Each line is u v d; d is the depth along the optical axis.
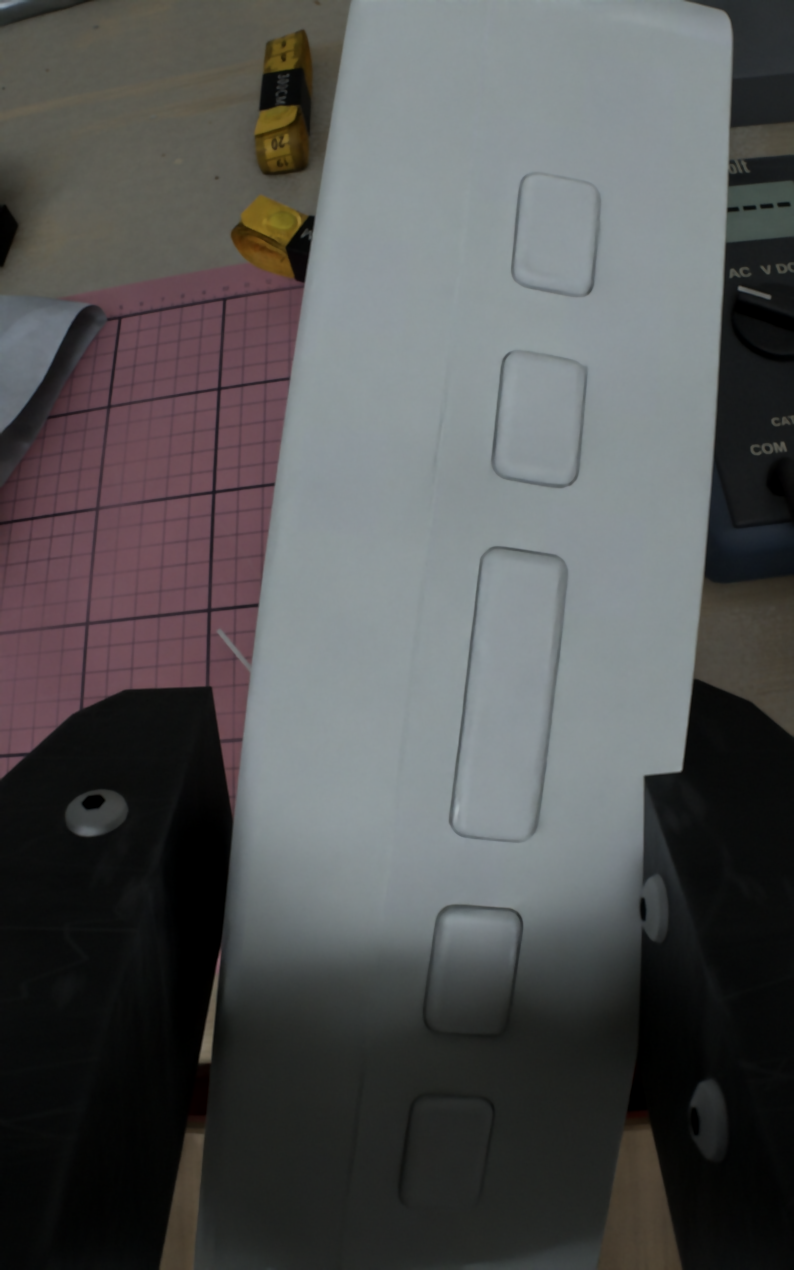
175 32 0.472
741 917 0.069
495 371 0.084
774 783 0.083
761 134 0.388
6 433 0.375
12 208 0.437
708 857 0.075
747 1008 0.061
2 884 0.074
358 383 0.085
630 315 0.085
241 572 0.340
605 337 0.085
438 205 0.085
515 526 0.084
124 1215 0.061
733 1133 0.057
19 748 0.328
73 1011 0.063
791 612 0.310
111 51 0.474
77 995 0.064
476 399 0.084
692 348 0.086
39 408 0.380
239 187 0.416
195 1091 0.413
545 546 0.084
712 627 0.312
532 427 0.083
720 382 0.302
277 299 0.383
